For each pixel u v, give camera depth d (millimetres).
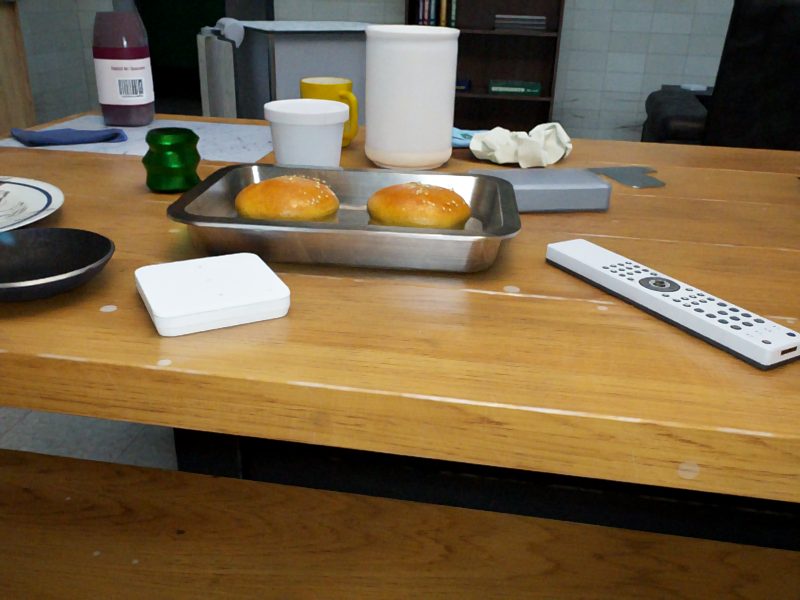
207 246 669
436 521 815
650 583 739
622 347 537
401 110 978
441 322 567
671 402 467
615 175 1019
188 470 1054
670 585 737
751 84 2105
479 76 4363
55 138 1098
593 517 1002
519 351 526
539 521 820
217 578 729
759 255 733
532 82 4219
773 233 802
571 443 461
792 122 2139
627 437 453
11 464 887
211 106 2128
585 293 630
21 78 3292
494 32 3995
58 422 1766
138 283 578
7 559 744
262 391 484
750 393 480
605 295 627
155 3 6156
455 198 713
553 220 823
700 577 748
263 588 719
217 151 1096
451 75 989
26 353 504
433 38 945
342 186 829
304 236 652
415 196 698
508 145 1053
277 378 481
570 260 665
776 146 2191
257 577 731
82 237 657
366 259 660
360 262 662
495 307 597
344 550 770
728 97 2146
